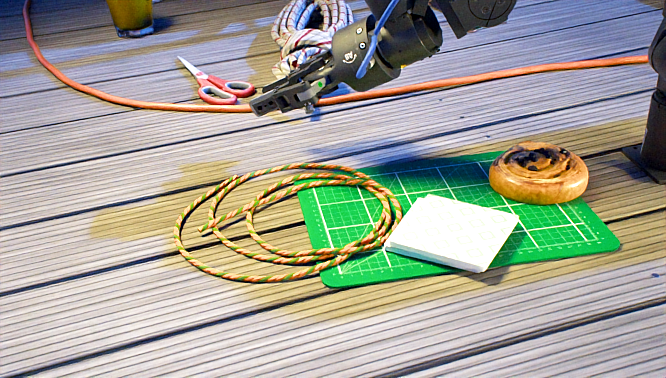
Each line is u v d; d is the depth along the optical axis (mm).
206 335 747
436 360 709
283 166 1000
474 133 1057
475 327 739
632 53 1247
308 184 950
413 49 859
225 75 1263
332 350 721
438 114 1110
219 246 867
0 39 1438
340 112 1131
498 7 830
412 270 808
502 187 908
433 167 980
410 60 874
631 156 975
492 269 810
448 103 1137
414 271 807
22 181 1008
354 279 800
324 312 766
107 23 1486
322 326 749
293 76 920
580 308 755
